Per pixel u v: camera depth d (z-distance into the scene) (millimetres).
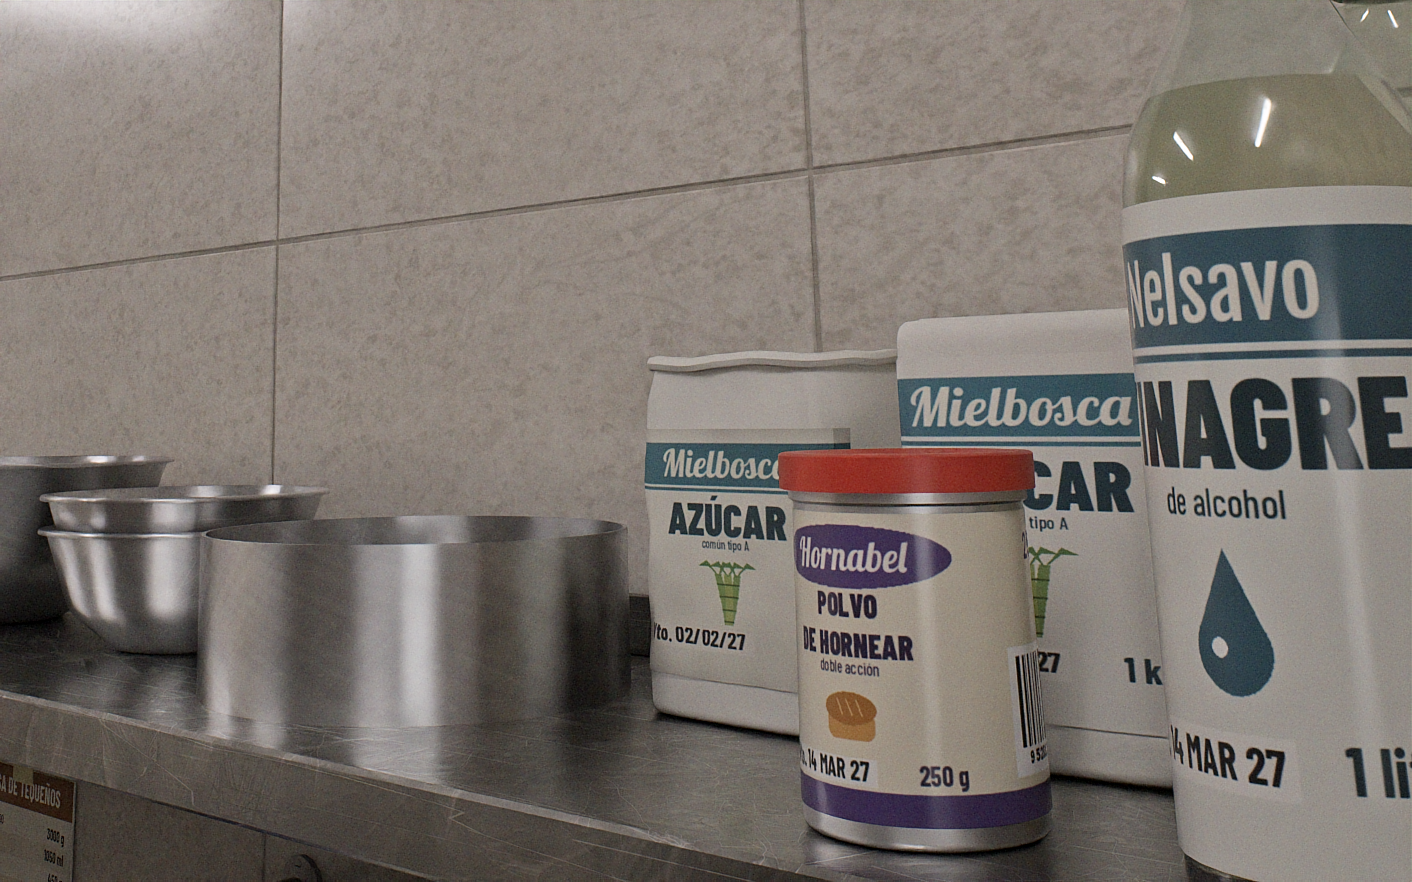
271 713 702
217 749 664
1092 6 754
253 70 1216
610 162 951
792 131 863
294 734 672
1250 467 412
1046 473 593
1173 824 509
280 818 631
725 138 894
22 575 1013
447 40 1068
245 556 727
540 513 948
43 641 962
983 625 494
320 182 1139
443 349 1026
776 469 672
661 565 711
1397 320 411
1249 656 405
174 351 1233
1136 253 451
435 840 571
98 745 724
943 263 789
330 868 1028
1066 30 762
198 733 678
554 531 867
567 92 984
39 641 962
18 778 1290
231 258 1200
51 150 1410
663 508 715
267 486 1018
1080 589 578
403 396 1046
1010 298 761
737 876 483
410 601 697
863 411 673
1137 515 570
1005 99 778
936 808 480
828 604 508
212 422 1186
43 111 1430
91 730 730
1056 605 583
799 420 667
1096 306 731
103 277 1320
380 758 623
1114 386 582
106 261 1320
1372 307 411
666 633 703
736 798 551
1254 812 399
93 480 1032
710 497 696
